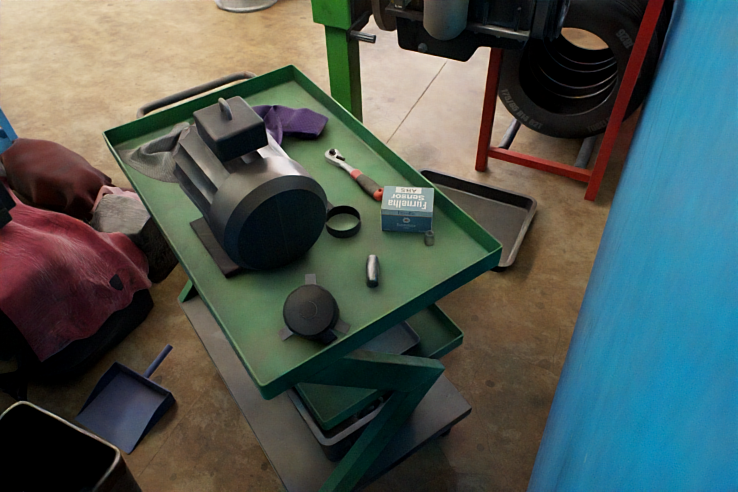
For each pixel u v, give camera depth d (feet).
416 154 8.194
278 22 10.928
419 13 5.202
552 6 4.785
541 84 7.976
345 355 3.261
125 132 4.529
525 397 5.642
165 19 11.114
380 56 10.008
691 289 1.207
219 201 3.171
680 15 6.271
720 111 1.601
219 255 3.684
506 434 5.398
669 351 1.219
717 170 1.360
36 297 5.104
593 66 8.421
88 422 5.601
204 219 3.908
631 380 1.562
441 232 3.827
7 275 4.935
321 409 4.038
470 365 5.894
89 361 5.843
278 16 11.088
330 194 4.108
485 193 7.482
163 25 10.956
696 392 0.929
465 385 5.745
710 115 1.753
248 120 3.192
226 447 5.393
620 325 2.204
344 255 3.715
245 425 5.531
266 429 4.940
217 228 3.208
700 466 0.799
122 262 5.919
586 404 2.483
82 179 7.137
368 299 3.472
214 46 10.389
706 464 0.778
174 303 6.537
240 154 3.222
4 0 11.778
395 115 8.838
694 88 2.440
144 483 5.198
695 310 1.114
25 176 7.215
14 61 10.186
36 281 5.078
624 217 4.052
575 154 8.087
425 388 4.163
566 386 4.229
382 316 3.201
